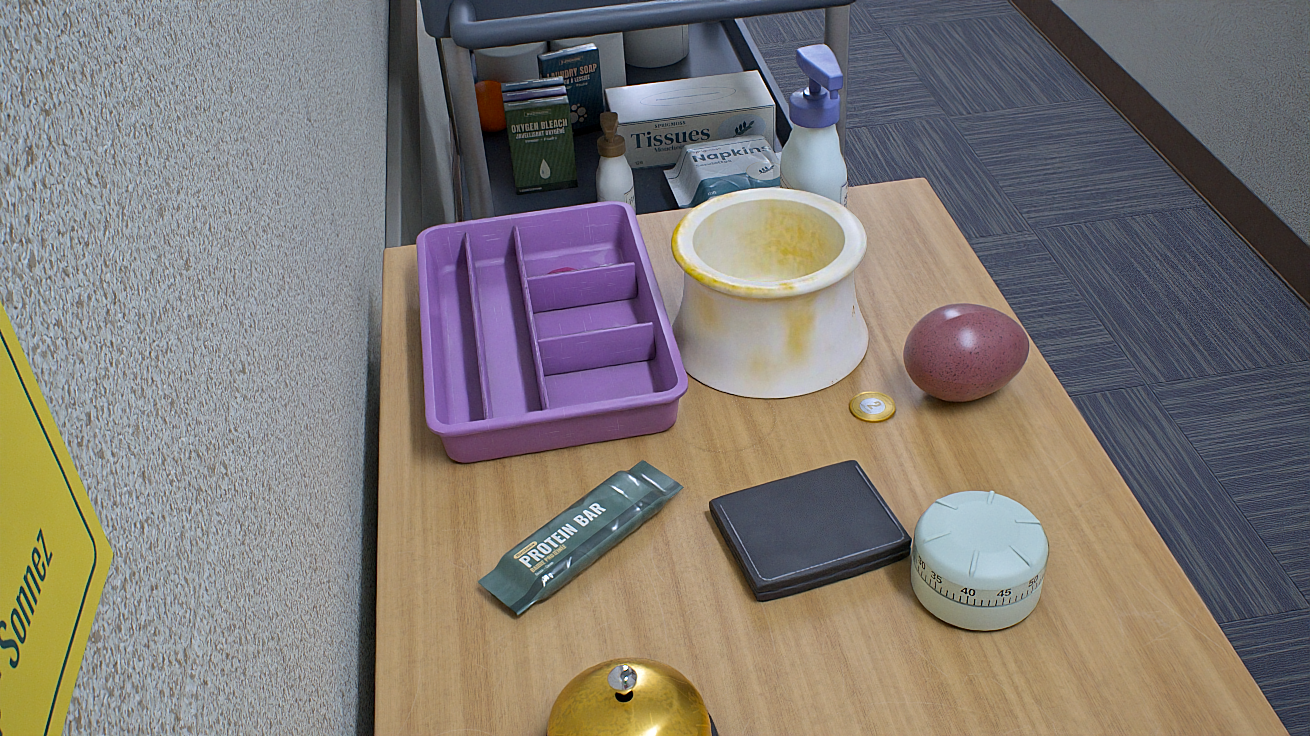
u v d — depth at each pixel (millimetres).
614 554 696
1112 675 614
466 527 718
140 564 369
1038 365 803
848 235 791
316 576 623
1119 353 2208
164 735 367
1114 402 2108
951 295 867
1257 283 2347
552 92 1675
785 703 612
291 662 542
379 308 1042
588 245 931
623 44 2005
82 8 387
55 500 307
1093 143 2786
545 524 697
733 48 2044
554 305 870
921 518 650
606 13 1216
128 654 348
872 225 942
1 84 315
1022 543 627
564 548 680
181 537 412
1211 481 1951
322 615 623
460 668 640
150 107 447
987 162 2746
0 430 281
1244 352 2191
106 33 408
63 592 305
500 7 1270
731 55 2025
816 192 863
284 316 636
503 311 876
